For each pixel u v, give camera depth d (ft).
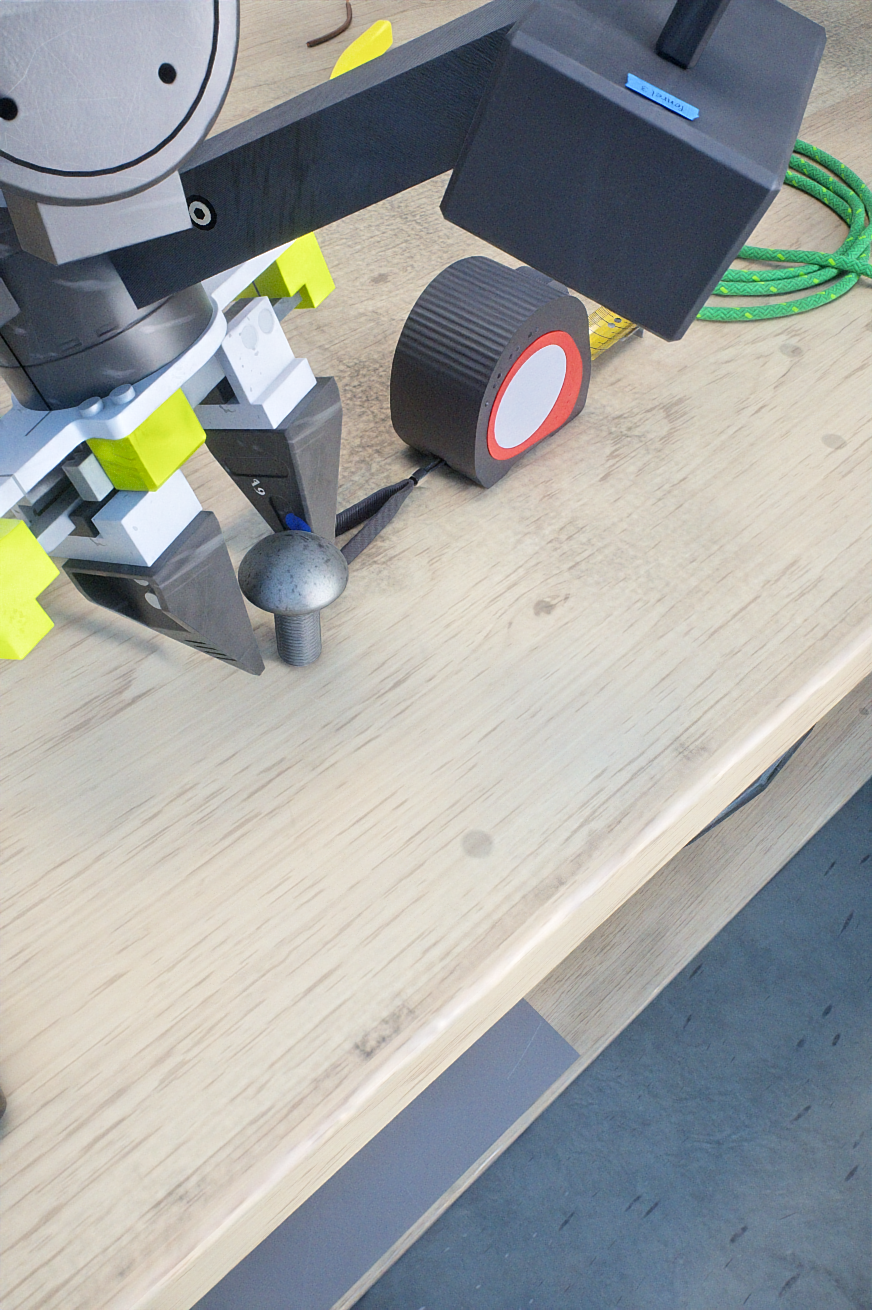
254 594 0.982
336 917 0.918
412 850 0.963
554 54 0.508
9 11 0.497
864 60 2.183
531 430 1.293
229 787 0.999
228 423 0.980
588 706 1.077
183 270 0.756
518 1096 2.915
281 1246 2.658
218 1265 0.808
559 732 1.055
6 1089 0.816
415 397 1.214
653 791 1.014
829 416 1.404
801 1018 3.923
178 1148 0.794
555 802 1.002
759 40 0.598
